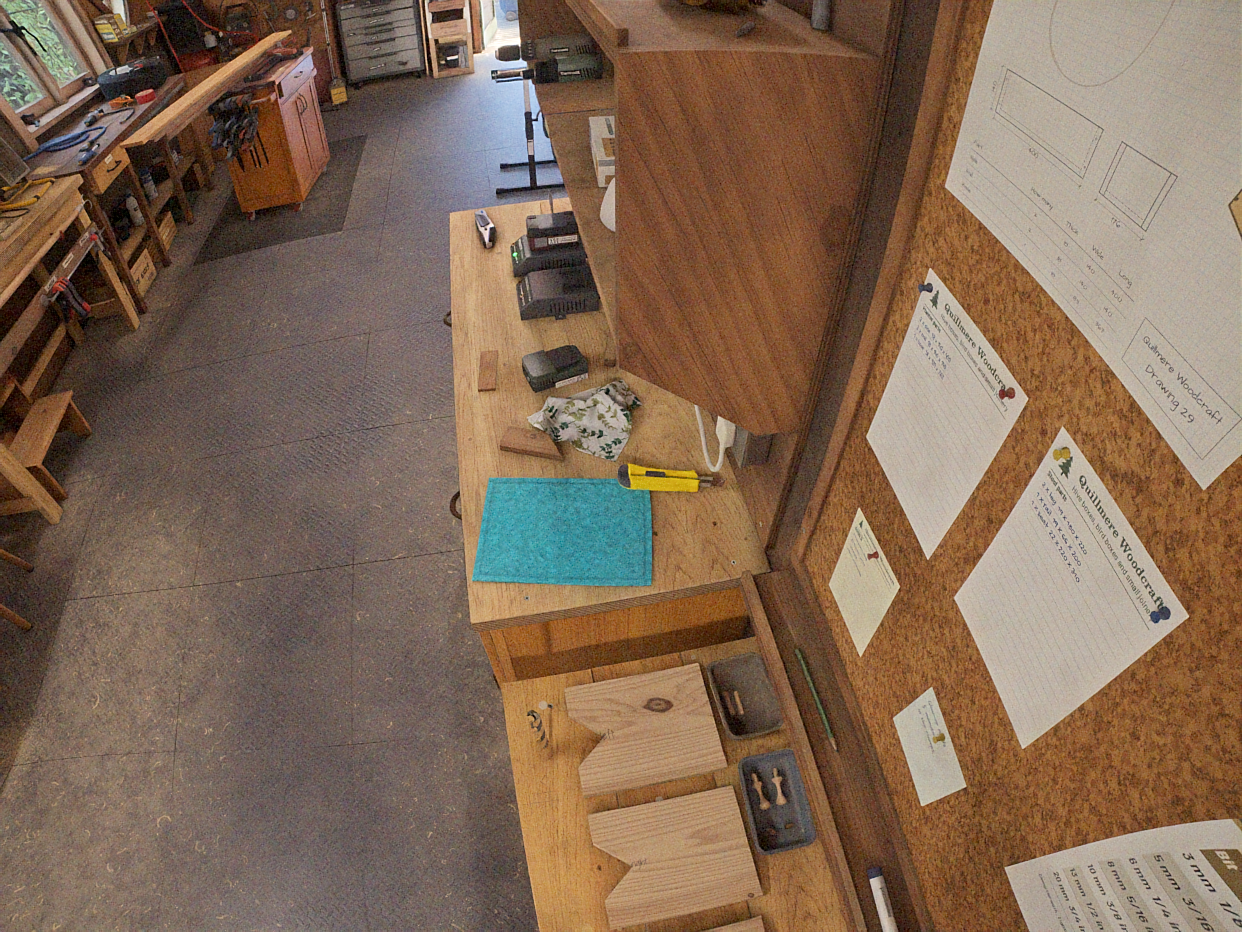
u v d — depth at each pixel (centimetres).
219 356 281.2
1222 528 26.3
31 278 260.5
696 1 54.4
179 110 261.2
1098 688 35.9
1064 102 31.2
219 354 282.2
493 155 403.6
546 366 129.7
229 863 146.0
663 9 57.4
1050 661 41.1
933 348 52.2
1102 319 32.8
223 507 225.4
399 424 251.0
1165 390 28.9
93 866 141.9
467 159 401.2
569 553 107.2
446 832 157.6
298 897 142.3
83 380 275.7
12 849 144.1
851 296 67.2
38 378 259.3
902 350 57.2
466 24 489.3
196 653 187.4
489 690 184.5
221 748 167.9
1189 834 29.2
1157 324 28.7
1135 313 30.1
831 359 74.6
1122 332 31.4
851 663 77.1
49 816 149.4
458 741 174.4
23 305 254.2
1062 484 38.9
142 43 354.9
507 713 104.5
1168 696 30.1
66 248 288.7
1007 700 46.5
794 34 52.4
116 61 337.1
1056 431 38.9
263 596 202.2
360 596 203.4
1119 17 26.7
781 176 56.3
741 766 95.6
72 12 304.4
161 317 305.4
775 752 96.8
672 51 46.1
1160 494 30.2
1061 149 32.6
